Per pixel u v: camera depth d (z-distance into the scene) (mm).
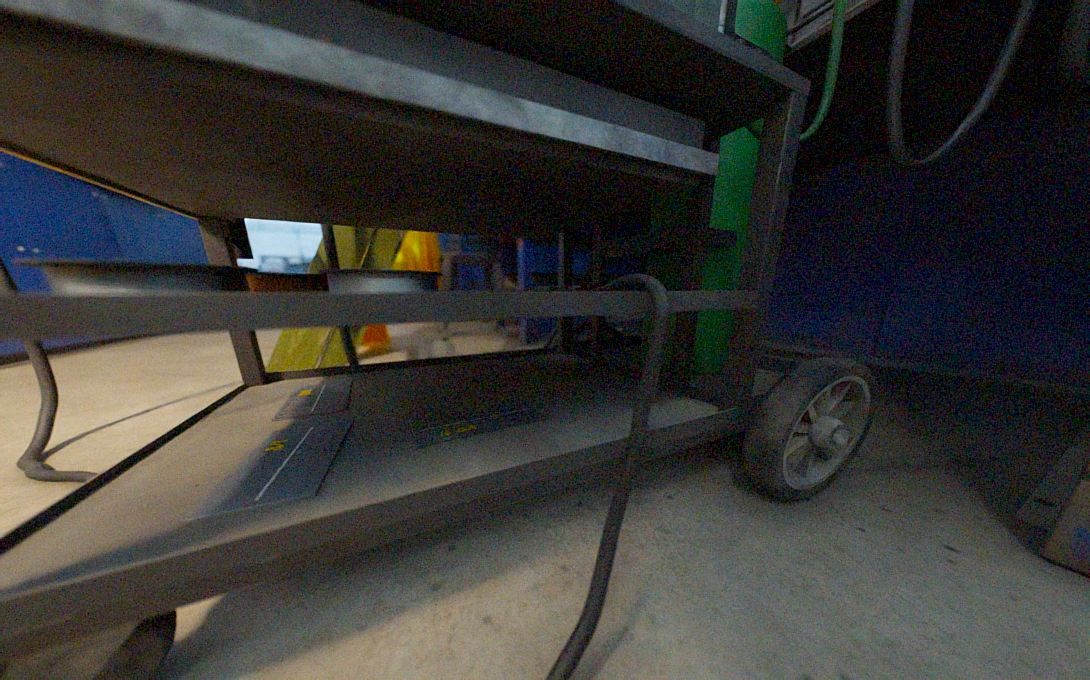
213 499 231
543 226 505
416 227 513
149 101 169
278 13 160
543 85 224
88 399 783
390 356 1283
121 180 291
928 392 832
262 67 155
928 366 1041
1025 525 363
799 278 1343
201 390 852
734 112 322
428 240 5141
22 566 178
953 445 550
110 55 141
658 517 377
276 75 161
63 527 207
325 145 221
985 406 732
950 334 994
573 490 427
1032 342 867
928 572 303
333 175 279
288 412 395
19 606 145
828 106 413
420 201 361
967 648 239
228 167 260
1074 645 241
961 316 970
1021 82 615
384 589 286
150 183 300
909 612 266
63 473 446
